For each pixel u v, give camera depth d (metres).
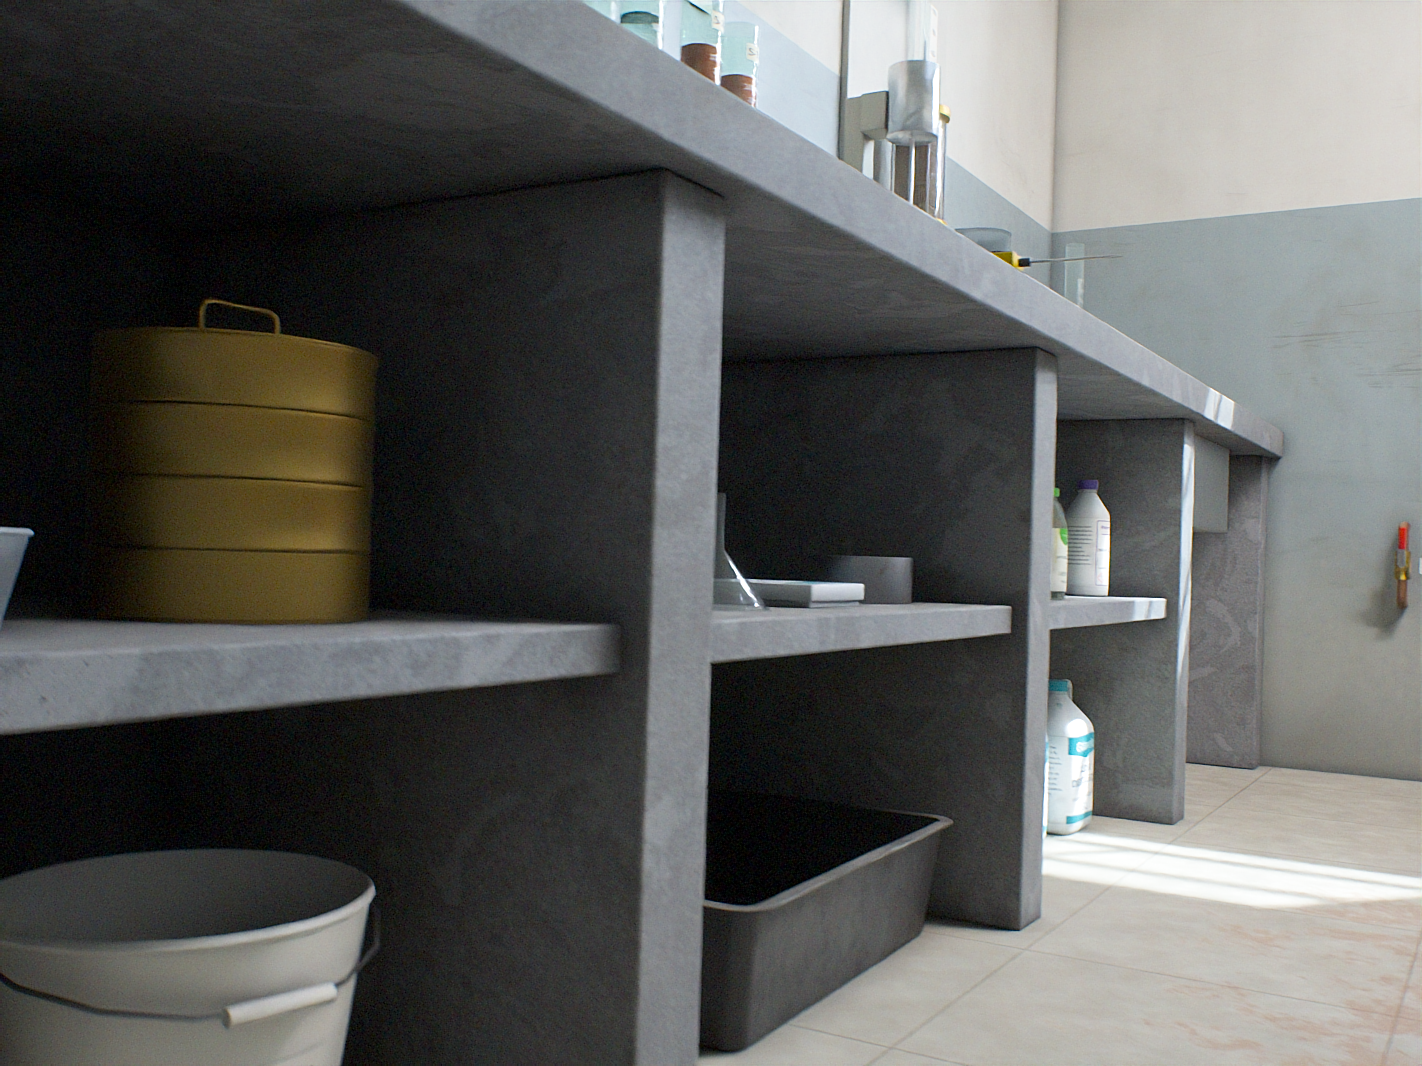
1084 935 1.908
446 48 0.849
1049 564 1.994
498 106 0.957
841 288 1.560
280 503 0.944
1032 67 3.802
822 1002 1.583
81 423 1.294
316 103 0.964
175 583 0.922
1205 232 3.762
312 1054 0.964
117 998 0.879
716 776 2.175
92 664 0.692
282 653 0.797
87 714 0.690
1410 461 3.486
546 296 1.149
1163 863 2.394
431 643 0.906
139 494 0.928
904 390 2.027
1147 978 1.717
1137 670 2.793
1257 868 2.378
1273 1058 1.448
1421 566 3.464
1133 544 2.805
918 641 1.636
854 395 2.069
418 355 1.222
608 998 1.096
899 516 2.026
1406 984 1.727
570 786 1.122
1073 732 2.615
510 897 1.151
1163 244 3.819
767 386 2.148
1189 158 3.790
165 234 1.369
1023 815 1.918
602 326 1.118
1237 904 2.115
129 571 0.928
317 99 0.955
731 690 2.166
